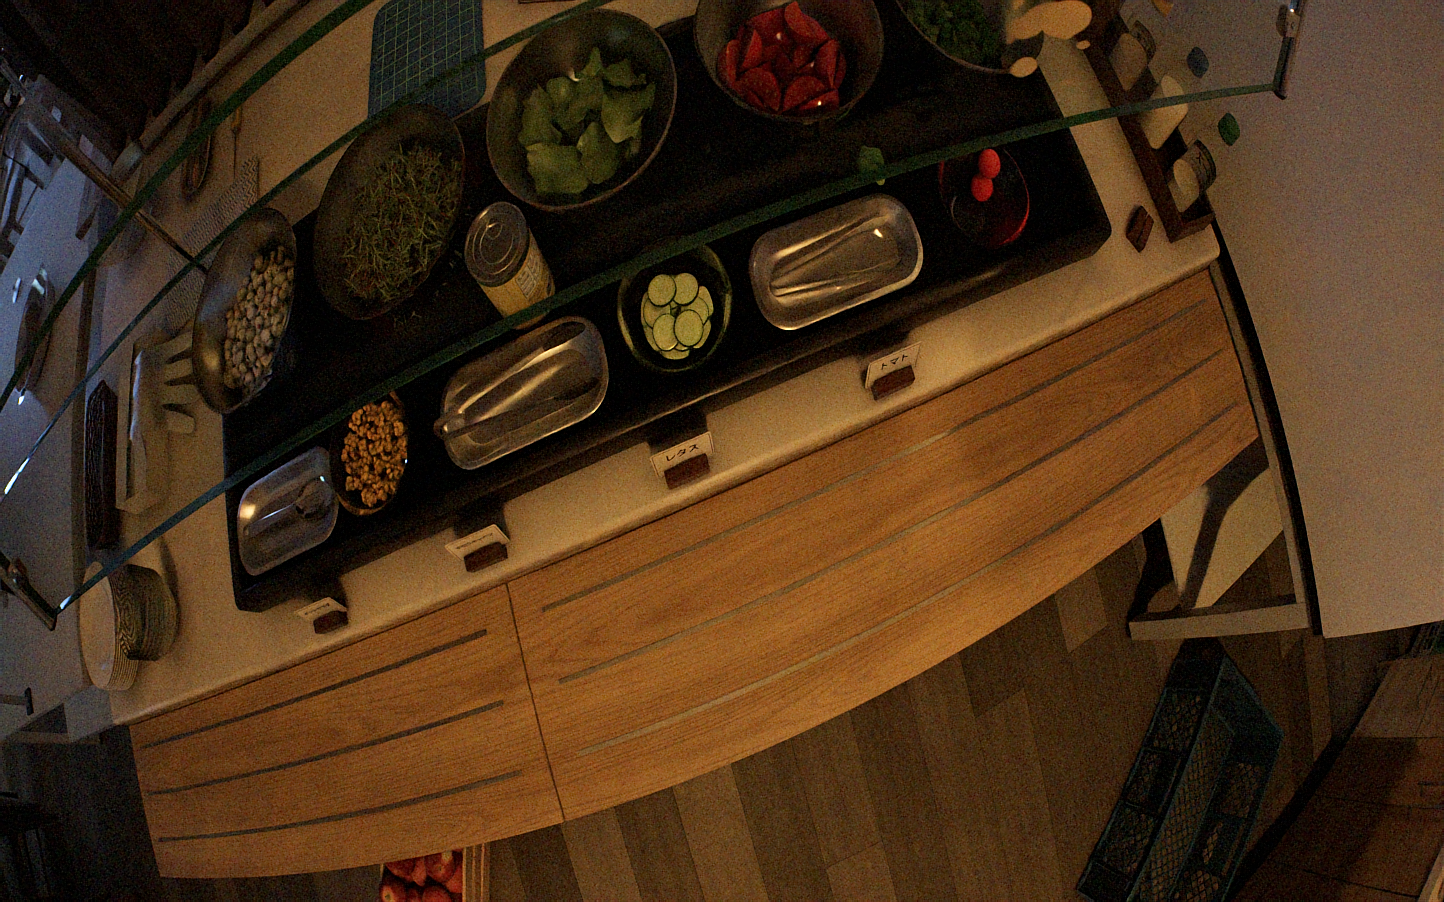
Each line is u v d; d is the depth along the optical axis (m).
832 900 1.329
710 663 0.722
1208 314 0.800
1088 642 1.428
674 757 0.701
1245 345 0.832
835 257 0.708
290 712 0.702
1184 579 1.222
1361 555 0.576
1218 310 0.801
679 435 0.720
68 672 0.727
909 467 0.761
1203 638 1.412
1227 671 1.185
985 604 0.728
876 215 0.713
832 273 0.705
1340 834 0.920
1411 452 0.445
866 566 0.740
